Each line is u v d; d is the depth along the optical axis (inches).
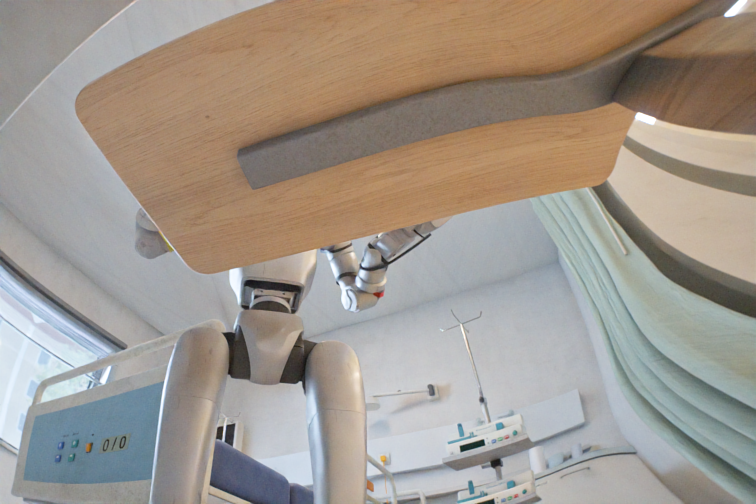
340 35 18.90
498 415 106.42
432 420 117.81
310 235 28.60
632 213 50.52
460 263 127.39
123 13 73.41
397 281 134.30
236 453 42.38
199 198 26.48
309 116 22.20
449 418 115.65
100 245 125.31
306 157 22.99
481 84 19.63
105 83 20.67
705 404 41.04
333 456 22.88
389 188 25.56
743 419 40.00
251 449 143.50
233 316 150.95
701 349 38.75
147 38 79.21
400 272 131.06
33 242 120.53
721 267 42.20
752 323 38.35
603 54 18.12
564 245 73.72
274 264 33.44
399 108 20.72
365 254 36.05
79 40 19.32
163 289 140.30
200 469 21.85
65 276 128.45
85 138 97.63
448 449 73.13
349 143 22.29
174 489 20.87
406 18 17.90
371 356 140.80
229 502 39.23
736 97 15.04
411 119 21.13
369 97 21.30
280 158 23.07
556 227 74.40
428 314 139.17
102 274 135.31
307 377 27.56
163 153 24.08
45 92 86.23
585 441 89.83
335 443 23.29
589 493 68.07
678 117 16.14
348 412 24.54
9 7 18.20
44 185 108.08
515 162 23.73
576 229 62.36
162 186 25.85
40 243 122.95
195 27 78.07
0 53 19.61
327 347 28.68
